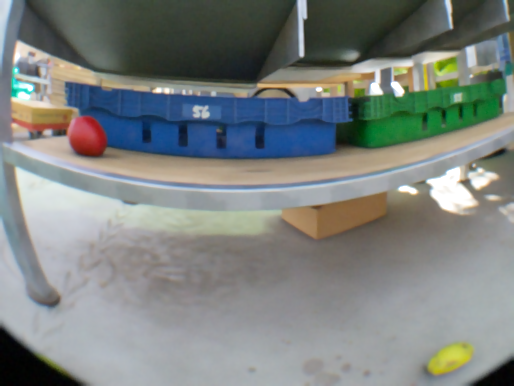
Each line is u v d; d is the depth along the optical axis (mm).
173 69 702
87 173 248
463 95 605
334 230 685
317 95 4811
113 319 174
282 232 719
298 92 4759
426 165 341
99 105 434
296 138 520
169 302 291
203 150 478
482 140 392
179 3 411
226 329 236
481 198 658
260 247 609
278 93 4689
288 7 436
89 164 285
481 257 315
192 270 443
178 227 691
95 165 289
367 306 289
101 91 446
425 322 181
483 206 587
